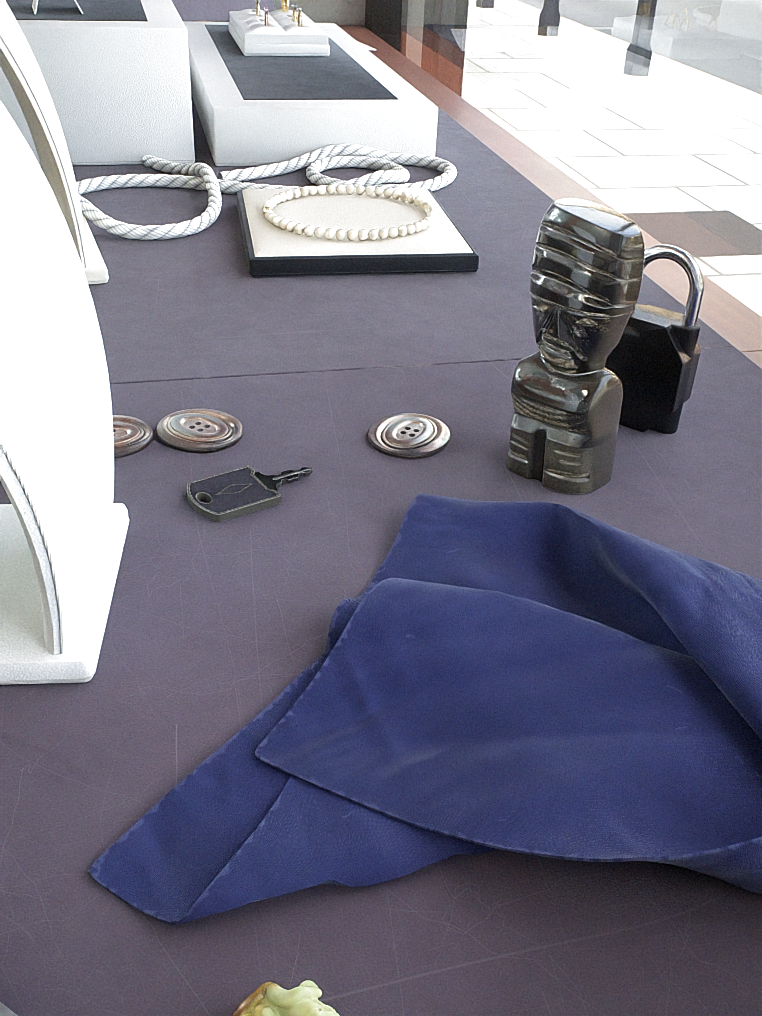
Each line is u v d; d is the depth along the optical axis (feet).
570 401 1.402
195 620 1.204
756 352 1.977
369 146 2.964
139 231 2.317
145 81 2.769
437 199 2.579
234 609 1.225
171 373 1.762
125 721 1.062
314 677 1.102
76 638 1.114
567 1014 0.812
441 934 0.868
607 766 0.983
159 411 1.642
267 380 1.754
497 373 1.817
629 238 1.279
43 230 1.008
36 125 1.883
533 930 0.875
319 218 2.366
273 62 3.424
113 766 1.009
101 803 0.970
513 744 1.018
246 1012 0.763
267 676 1.128
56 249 1.030
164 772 1.006
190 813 0.958
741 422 1.695
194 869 0.906
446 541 1.310
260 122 2.860
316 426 1.622
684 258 1.511
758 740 1.031
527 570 1.272
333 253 2.183
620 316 1.342
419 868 0.905
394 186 2.700
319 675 1.103
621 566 1.185
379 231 2.245
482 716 1.053
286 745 1.027
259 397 1.699
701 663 1.069
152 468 1.492
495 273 2.254
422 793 0.974
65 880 0.897
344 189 2.530
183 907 0.864
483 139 3.376
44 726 1.051
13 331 0.895
